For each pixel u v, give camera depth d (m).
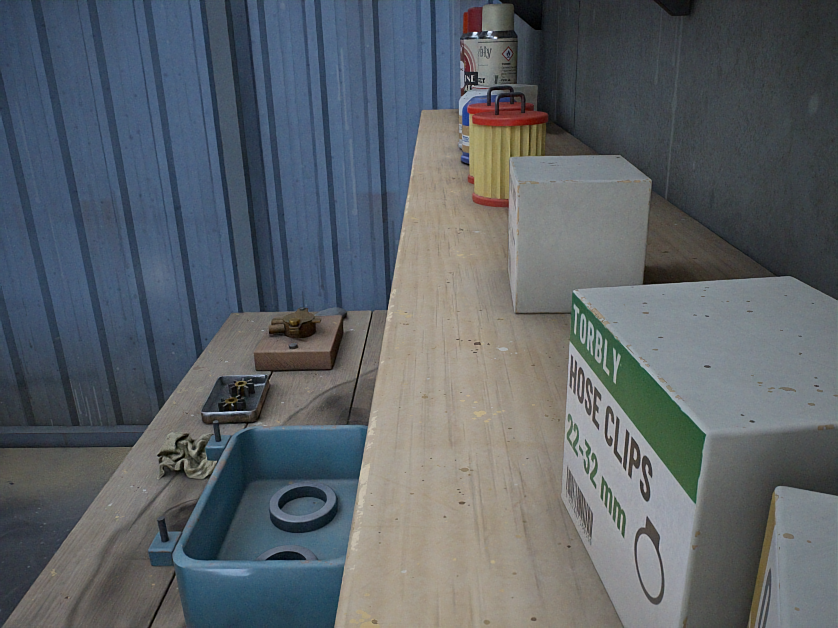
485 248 0.525
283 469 0.974
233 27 2.370
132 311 2.758
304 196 2.571
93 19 2.360
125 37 2.393
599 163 0.415
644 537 0.166
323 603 0.715
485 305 0.413
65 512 2.478
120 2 2.354
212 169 2.517
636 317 0.188
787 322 0.181
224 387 1.388
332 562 0.702
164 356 2.824
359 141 2.497
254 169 2.542
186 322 2.737
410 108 2.456
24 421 2.918
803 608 0.091
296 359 1.446
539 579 0.203
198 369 1.478
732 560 0.144
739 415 0.138
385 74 2.417
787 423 0.135
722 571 0.145
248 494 0.957
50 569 0.915
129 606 0.850
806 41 0.414
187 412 1.304
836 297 0.390
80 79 2.448
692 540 0.142
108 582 0.890
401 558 0.213
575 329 0.210
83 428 2.891
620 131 0.842
